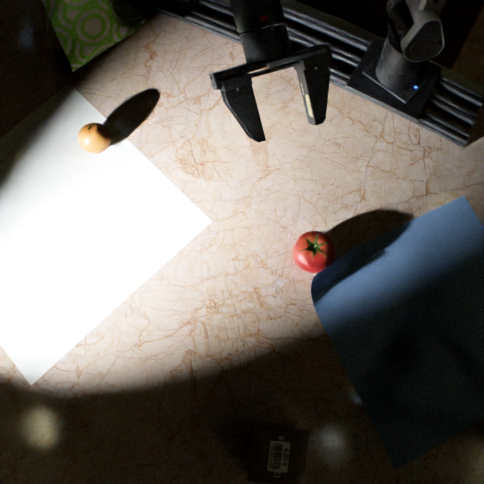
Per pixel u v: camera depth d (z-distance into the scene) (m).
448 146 0.786
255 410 0.658
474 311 0.694
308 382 0.669
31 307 0.709
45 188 0.774
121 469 0.633
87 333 0.696
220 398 0.664
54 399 0.665
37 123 0.816
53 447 0.642
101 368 0.679
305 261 0.684
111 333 0.696
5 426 0.652
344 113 0.809
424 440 0.636
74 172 0.782
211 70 0.842
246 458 0.636
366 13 1.824
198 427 0.651
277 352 0.683
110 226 0.750
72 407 0.661
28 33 0.889
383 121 0.803
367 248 0.730
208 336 0.692
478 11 1.538
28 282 0.722
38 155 0.795
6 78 0.853
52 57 0.865
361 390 0.662
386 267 0.720
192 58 0.853
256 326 0.696
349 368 0.673
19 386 0.671
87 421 0.655
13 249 0.740
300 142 0.791
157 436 0.648
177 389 0.669
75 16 0.767
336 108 0.812
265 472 0.528
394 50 0.714
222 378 0.673
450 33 1.691
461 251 0.725
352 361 0.676
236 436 0.646
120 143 0.797
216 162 0.782
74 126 0.811
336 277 0.711
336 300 0.705
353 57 0.824
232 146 0.791
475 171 0.770
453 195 0.757
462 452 0.628
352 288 0.710
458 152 0.782
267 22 0.553
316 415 0.653
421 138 0.791
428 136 0.793
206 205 0.758
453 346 0.678
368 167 0.775
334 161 0.779
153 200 0.762
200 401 0.663
